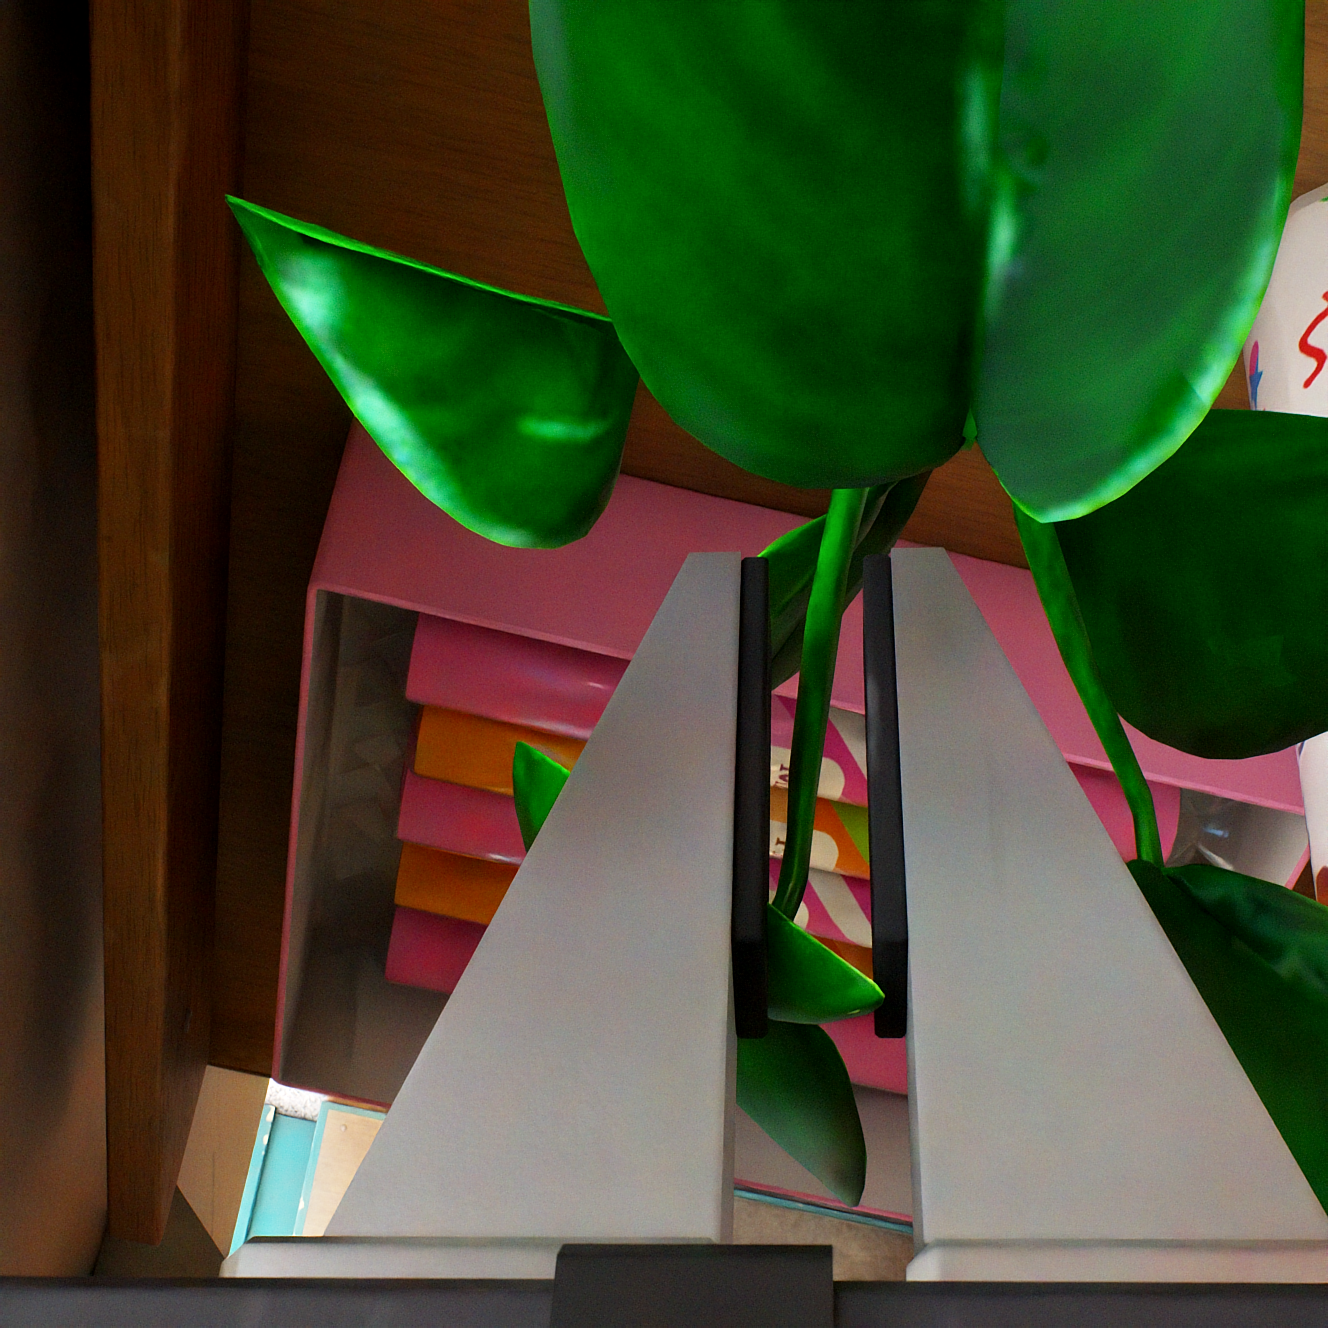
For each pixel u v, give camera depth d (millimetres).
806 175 118
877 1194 583
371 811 568
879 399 127
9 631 466
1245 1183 112
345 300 156
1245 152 121
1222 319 125
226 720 555
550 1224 113
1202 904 176
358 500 466
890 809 134
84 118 455
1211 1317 80
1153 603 185
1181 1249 107
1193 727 191
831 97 117
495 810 505
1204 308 125
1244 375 453
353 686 538
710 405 123
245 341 474
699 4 113
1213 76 120
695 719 139
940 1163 114
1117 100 123
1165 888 175
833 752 478
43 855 541
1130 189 124
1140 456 129
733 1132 128
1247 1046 166
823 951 132
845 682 460
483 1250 110
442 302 158
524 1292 82
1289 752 473
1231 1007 168
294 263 156
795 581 183
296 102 433
